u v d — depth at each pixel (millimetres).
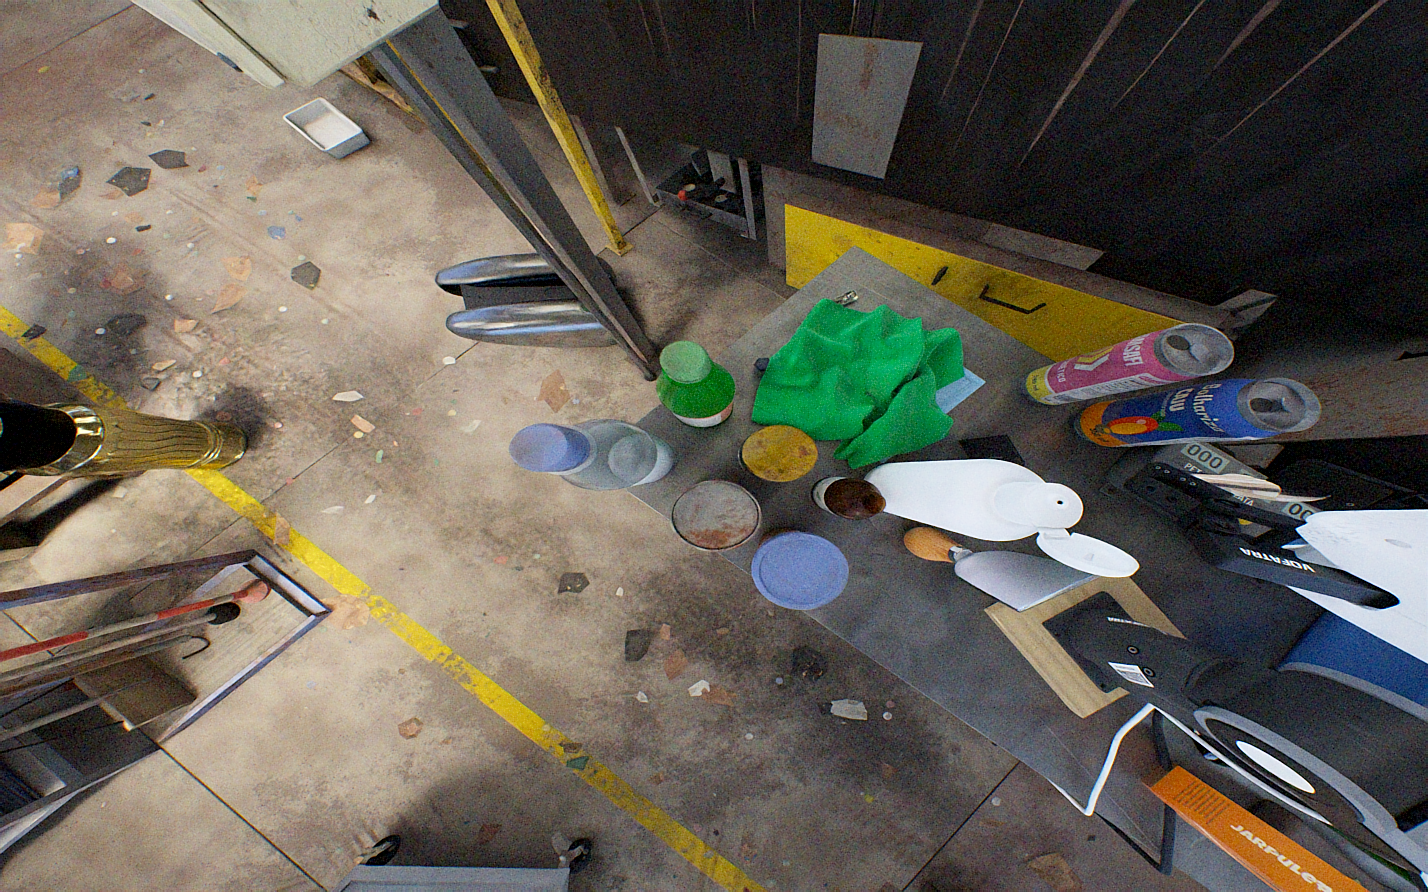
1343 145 353
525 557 1156
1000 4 400
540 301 1038
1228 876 301
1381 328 505
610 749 1072
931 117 530
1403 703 183
